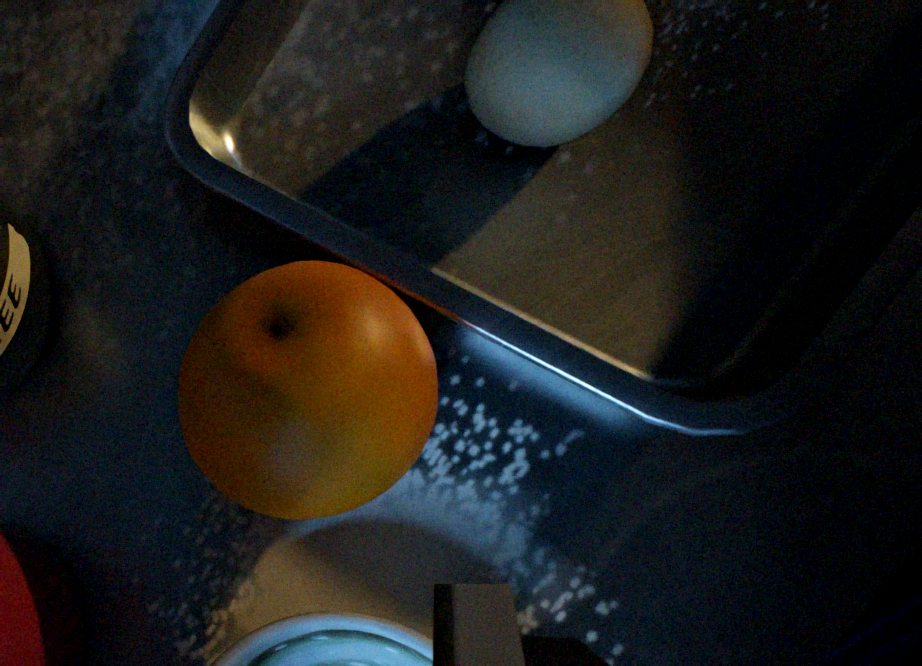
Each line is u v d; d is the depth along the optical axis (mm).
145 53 294
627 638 239
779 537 233
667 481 241
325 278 208
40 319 277
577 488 246
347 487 212
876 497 229
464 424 255
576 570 244
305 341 201
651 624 238
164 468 276
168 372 279
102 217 291
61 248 294
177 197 285
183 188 285
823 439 234
